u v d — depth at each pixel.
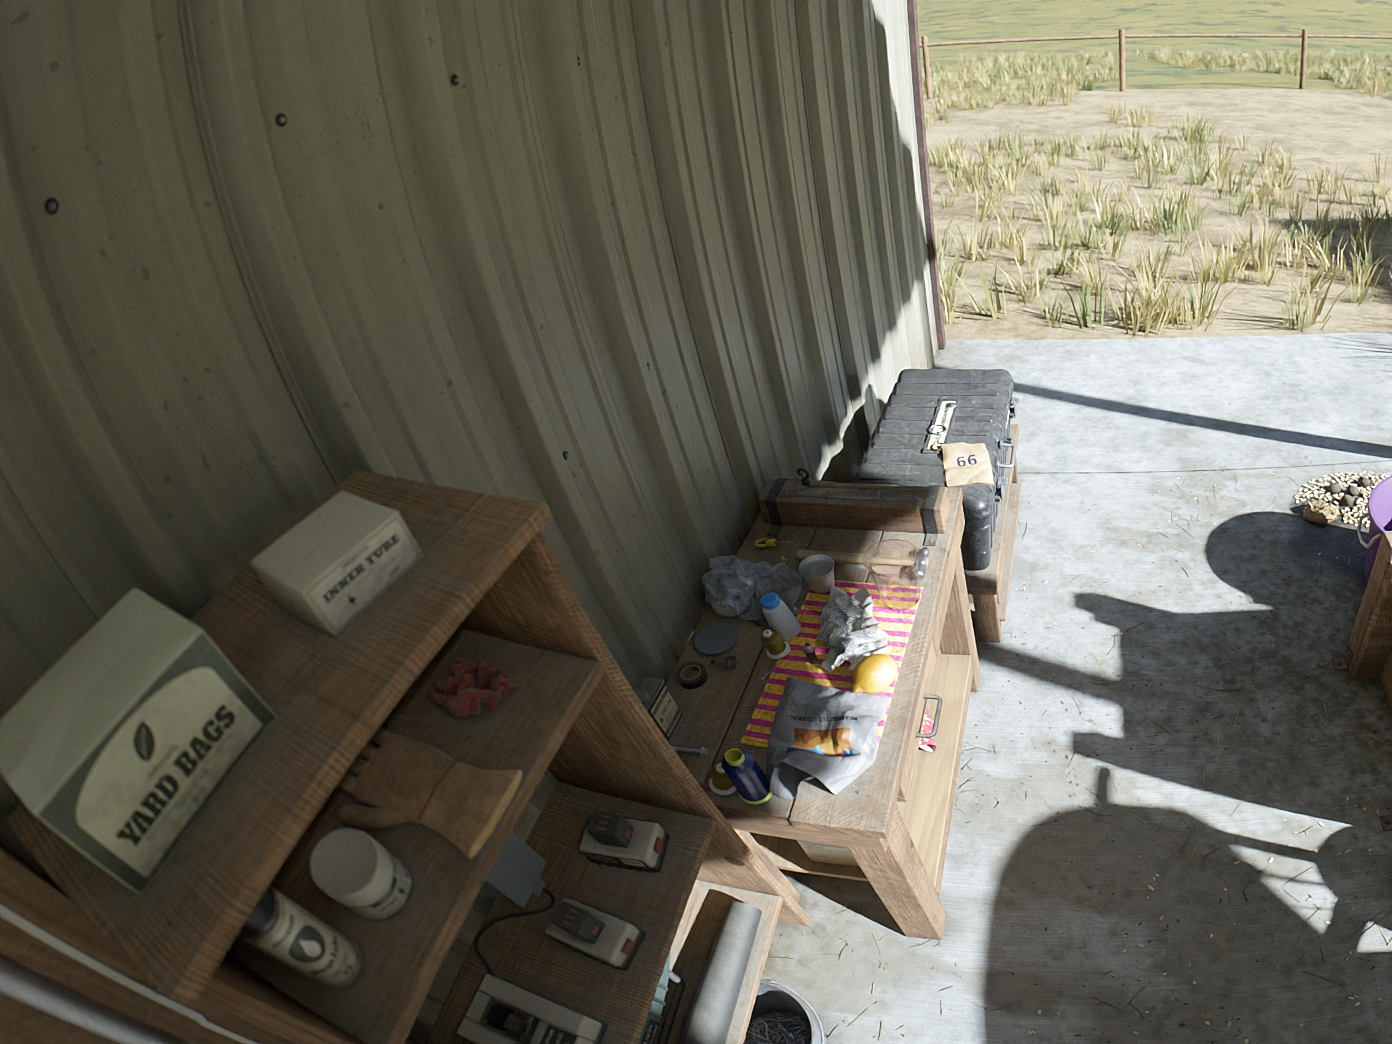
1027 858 1.526
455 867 0.405
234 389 0.521
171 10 0.433
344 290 0.693
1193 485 3.093
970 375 2.787
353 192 0.710
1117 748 1.870
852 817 0.989
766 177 2.016
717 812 0.865
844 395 2.633
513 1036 0.397
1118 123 11.115
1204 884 1.425
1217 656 2.193
